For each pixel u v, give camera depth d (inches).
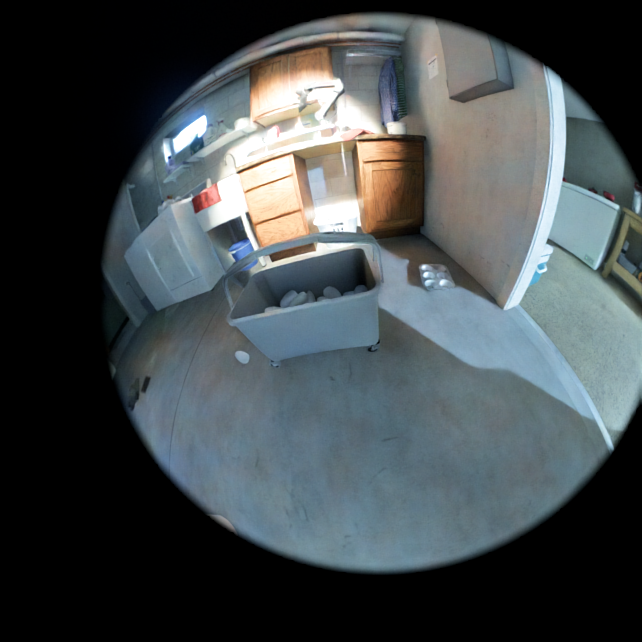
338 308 17.38
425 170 45.75
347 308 17.67
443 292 35.21
